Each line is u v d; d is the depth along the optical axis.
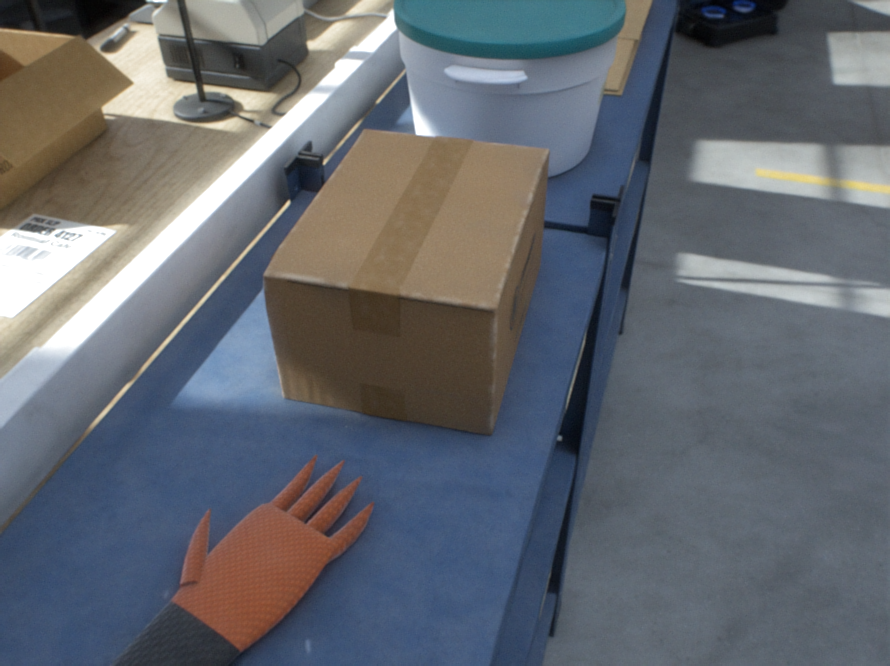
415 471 0.753
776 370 2.245
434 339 0.720
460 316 0.696
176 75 1.555
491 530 0.702
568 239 1.047
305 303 0.732
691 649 1.621
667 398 2.165
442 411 0.779
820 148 3.238
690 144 3.273
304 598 0.653
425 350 0.731
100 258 1.110
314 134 1.222
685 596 1.712
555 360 0.869
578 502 1.719
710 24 4.054
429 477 0.747
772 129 3.369
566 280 0.979
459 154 0.889
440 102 1.099
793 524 1.850
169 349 0.888
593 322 1.146
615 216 0.992
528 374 0.852
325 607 0.646
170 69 1.551
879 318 2.415
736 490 1.927
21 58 1.365
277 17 1.500
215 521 0.711
